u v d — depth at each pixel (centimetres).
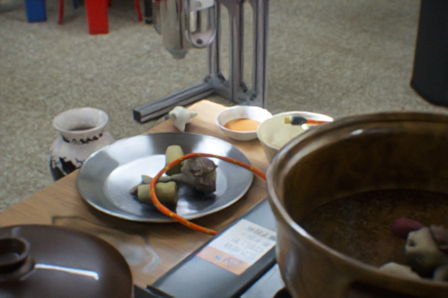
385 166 76.8
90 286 80.2
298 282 61.4
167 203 96.9
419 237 66.2
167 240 91.4
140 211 96.7
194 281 70.1
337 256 55.2
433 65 289.3
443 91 290.2
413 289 52.9
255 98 286.6
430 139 75.1
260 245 74.8
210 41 264.4
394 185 77.9
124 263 86.4
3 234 88.0
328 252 55.7
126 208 97.3
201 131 115.6
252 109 117.5
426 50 292.4
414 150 76.0
